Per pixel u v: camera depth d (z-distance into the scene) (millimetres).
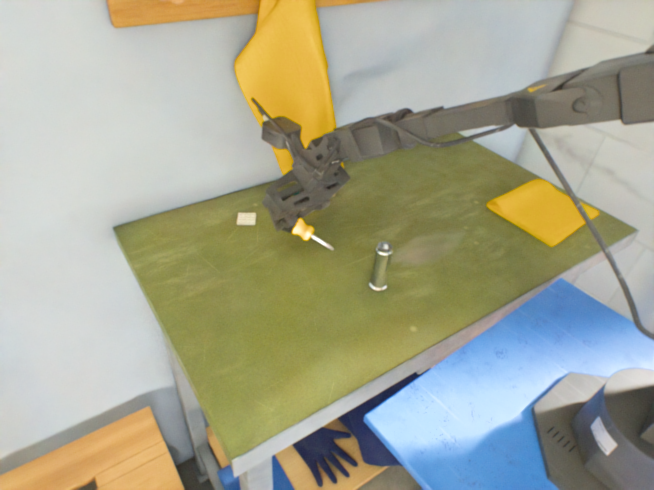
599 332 664
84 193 753
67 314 868
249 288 710
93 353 957
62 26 608
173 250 769
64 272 814
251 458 525
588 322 678
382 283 709
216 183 884
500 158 1076
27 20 584
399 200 919
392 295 714
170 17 657
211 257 761
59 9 596
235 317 664
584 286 1406
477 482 492
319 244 800
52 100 651
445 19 966
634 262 1256
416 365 642
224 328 647
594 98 344
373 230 839
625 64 331
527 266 783
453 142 480
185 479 1357
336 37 846
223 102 796
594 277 1369
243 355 614
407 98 1038
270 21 694
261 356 614
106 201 782
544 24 1155
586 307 702
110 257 849
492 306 706
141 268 732
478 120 442
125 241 781
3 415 921
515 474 501
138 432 1024
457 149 1101
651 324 1273
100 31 635
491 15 1034
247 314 669
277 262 759
